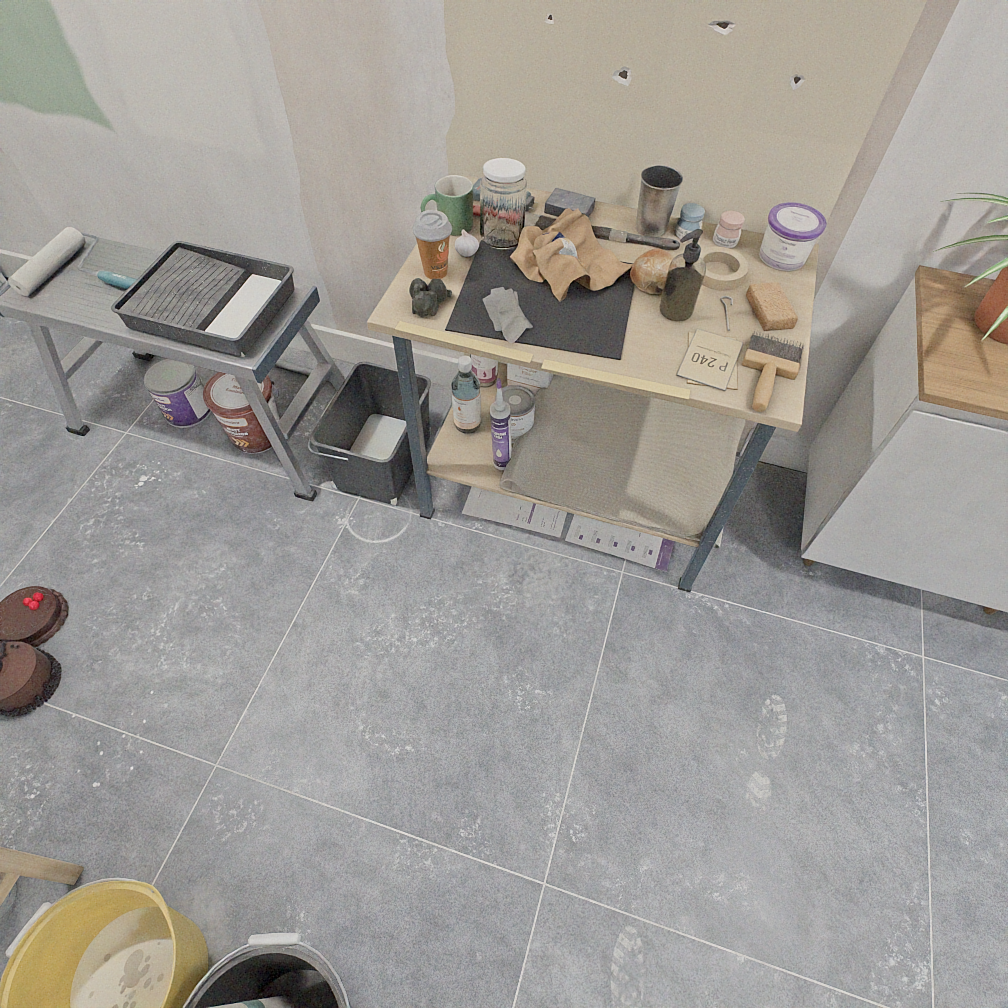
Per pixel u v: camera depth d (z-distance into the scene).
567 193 1.548
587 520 1.988
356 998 1.351
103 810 1.535
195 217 2.042
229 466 2.079
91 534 1.937
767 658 1.761
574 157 1.539
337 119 1.644
